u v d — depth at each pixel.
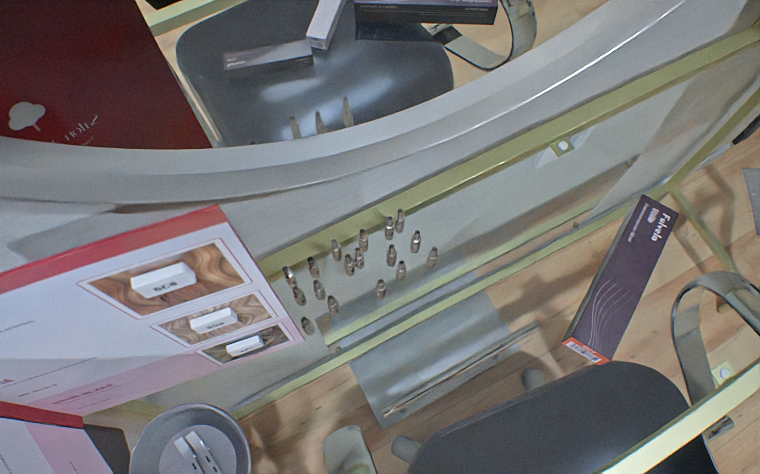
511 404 0.846
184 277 0.266
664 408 0.807
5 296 0.235
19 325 0.266
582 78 0.594
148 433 0.454
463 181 0.565
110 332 0.318
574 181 0.960
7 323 0.259
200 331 0.351
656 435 0.476
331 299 0.488
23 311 0.254
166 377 0.453
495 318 1.319
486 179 0.724
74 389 0.396
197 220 0.234
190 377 0.481
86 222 0.386
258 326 0.410
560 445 0.792
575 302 1.339
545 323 1.320
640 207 0.522
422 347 1.293
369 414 1.242
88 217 0.382
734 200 1.443
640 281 0.495
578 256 1.384
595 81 0.619
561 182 0.923
